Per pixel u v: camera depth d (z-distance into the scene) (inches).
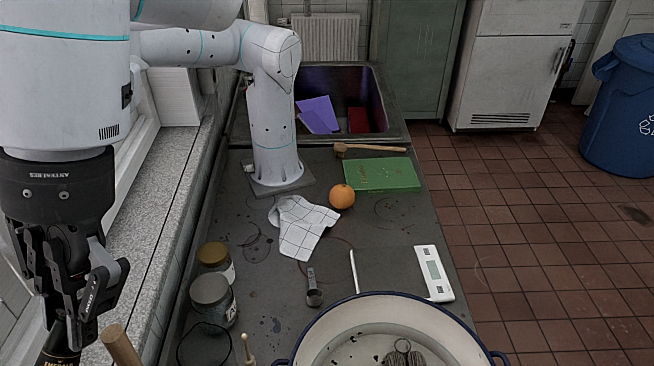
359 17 114.50
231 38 36.83
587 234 89.46
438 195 99.09
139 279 28.84
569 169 107.00
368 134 56.63
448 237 88.69
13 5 9.17
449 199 98.01
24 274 14.17
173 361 31.51
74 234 12.09
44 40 9.60
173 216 33.63
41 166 10.97
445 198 98.28
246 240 41.82
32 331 23.81
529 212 94.67
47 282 14.11
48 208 11.42
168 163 39.09
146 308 27.06
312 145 55.36
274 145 44.65
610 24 115.96
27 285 24.54
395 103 63.45
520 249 86.15
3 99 9.84
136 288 28.26
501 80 107.45
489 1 94.99
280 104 41.94
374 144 55.65
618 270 82.02
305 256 40.13
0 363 21.91
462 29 108.79
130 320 26.43
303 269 39.03
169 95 41.80
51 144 10.46
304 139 55.56
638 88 91.72
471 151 113.03
